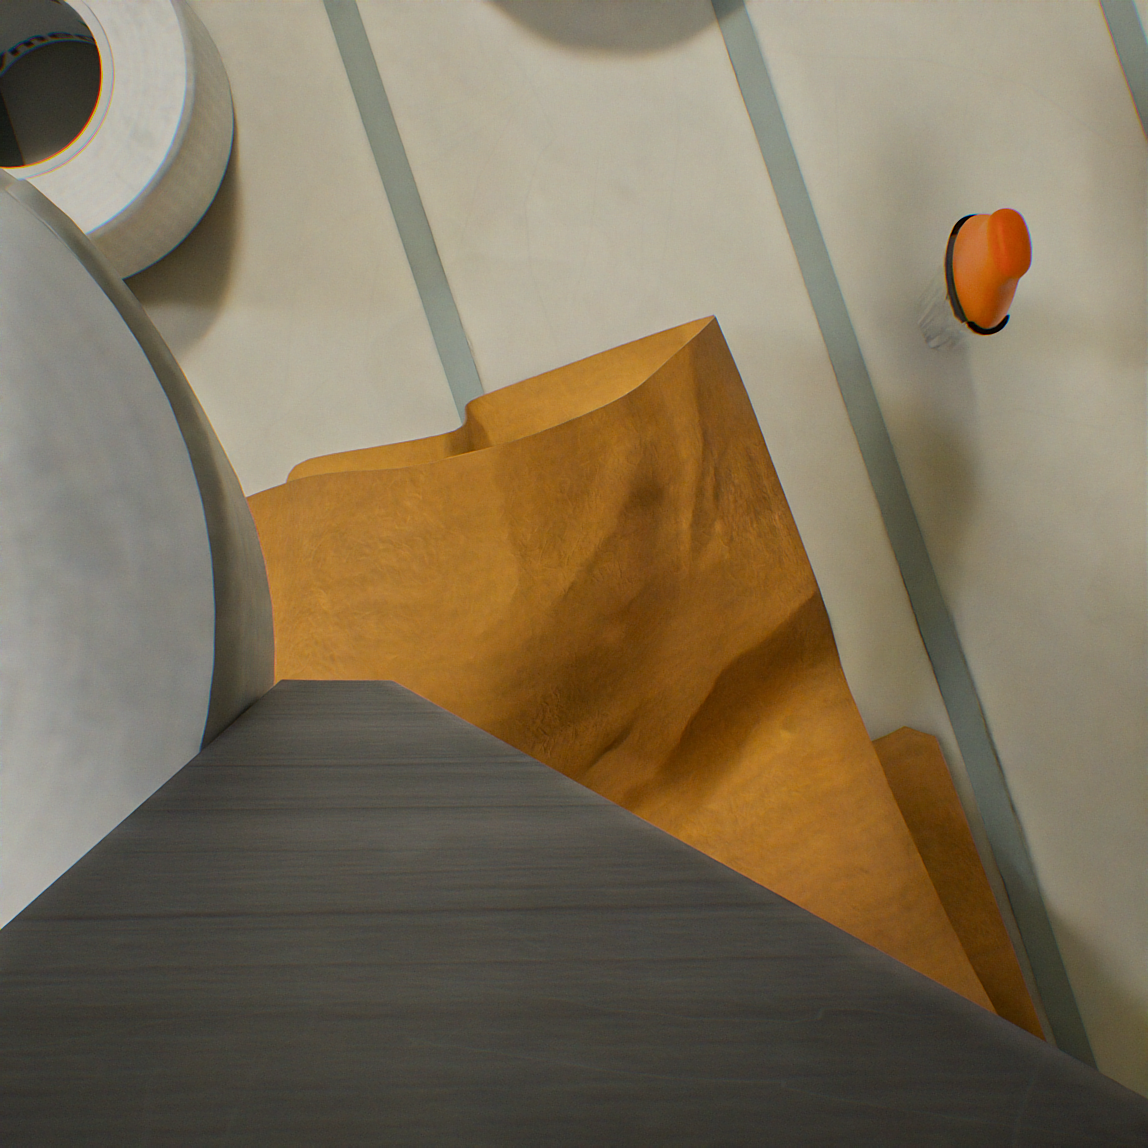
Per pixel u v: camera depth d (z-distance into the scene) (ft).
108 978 0.202
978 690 1.246
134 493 0.367
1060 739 1.245
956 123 1.249
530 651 1.106
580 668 1.126
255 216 1.258
